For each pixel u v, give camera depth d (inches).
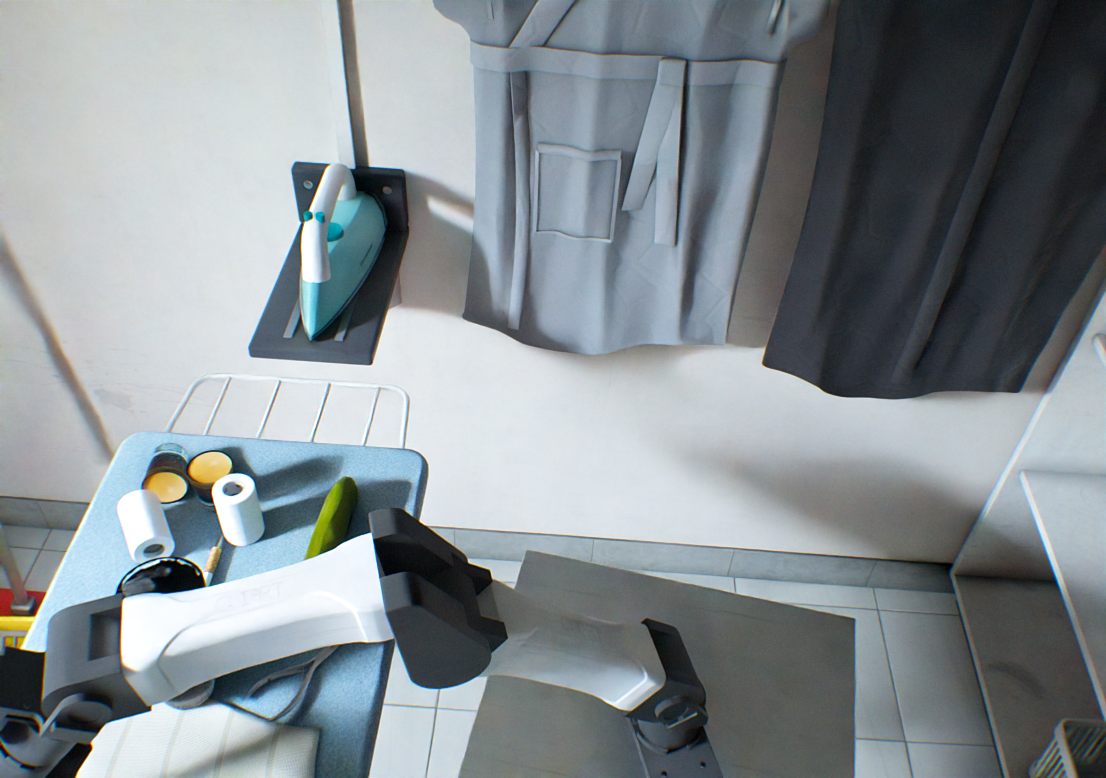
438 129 57.58
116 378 73.30
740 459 75.67
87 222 63.59
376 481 46.63
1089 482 71.50
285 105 57.08
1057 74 49.70
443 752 73.23
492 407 73.25
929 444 73.38
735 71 50.35
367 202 58.38
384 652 40.18
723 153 53.95
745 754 39.27
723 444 74.62
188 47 54.91
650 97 51.87
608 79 50.99
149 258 65.35
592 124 52.57
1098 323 62.58
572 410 73.00
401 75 55.40
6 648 27.48
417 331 68.46
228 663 27.55
